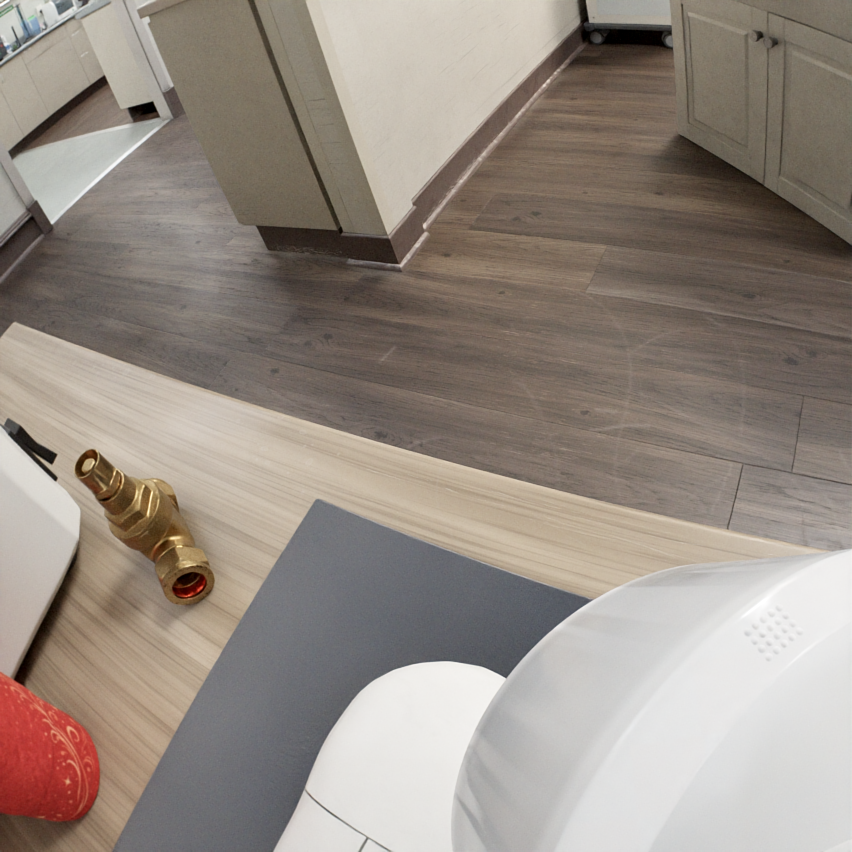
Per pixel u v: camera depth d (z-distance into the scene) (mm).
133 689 196
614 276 1456
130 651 207
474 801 58
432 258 1618
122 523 199
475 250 1609
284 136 1411
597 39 2473
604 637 62
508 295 1472
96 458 196
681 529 213
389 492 244
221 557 234
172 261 1910
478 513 231
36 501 207
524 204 1714
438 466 248
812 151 1368
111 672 201
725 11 1361
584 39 2521
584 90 2174
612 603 72
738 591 54
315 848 124
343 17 1194
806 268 1376
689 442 1129
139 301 1793
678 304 1363
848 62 1111
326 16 1146
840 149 1277
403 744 141
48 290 2042
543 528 223
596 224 1600
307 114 1323
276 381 1417
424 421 1265
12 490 194
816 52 1178
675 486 1075
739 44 1389
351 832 125
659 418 1175
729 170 1685
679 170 1717
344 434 268
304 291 1629
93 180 2770
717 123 1653
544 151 1899
